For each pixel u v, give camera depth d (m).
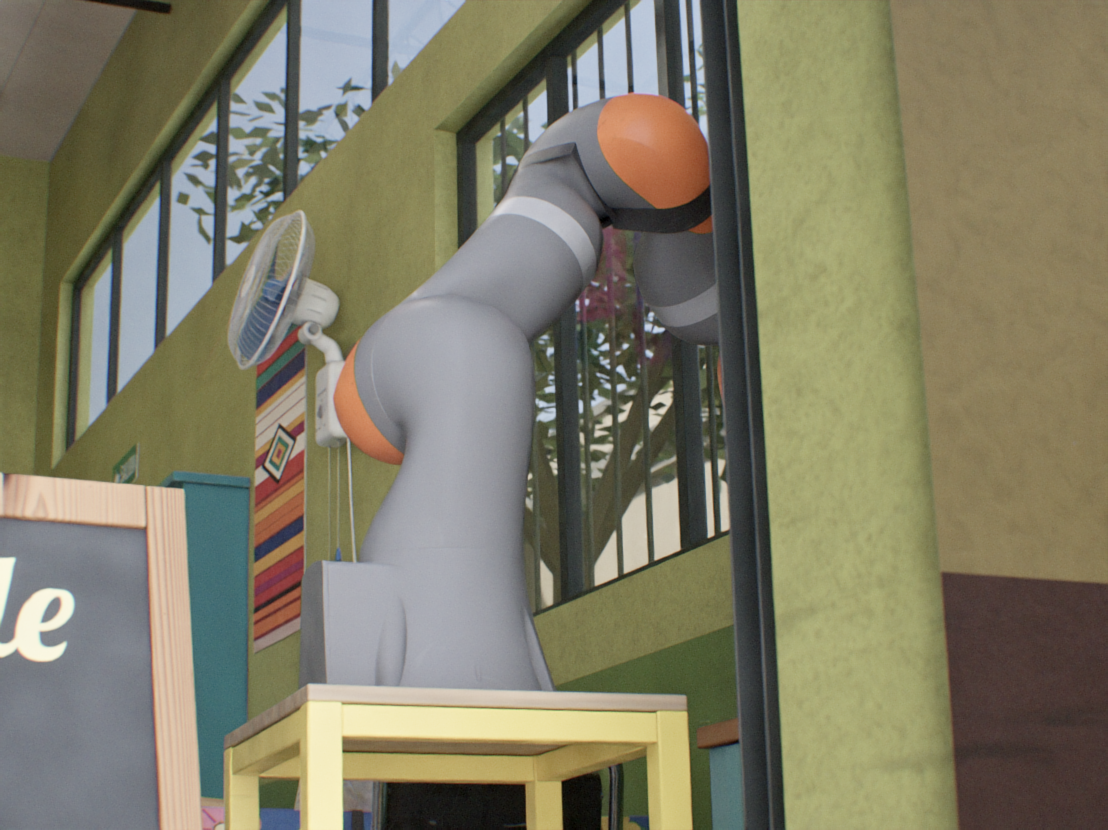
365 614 1.983
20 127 8.939
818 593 1.409
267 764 2.010
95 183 8.280
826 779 1.375
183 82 7.056
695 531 3.557
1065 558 1.332
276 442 5.599
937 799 1.258
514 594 2.021
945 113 1.391
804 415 1.449
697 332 2.460
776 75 1.530
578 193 2.341
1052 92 1.444
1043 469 1.344
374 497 4.854
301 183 5.644
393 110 5.008
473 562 2.000
